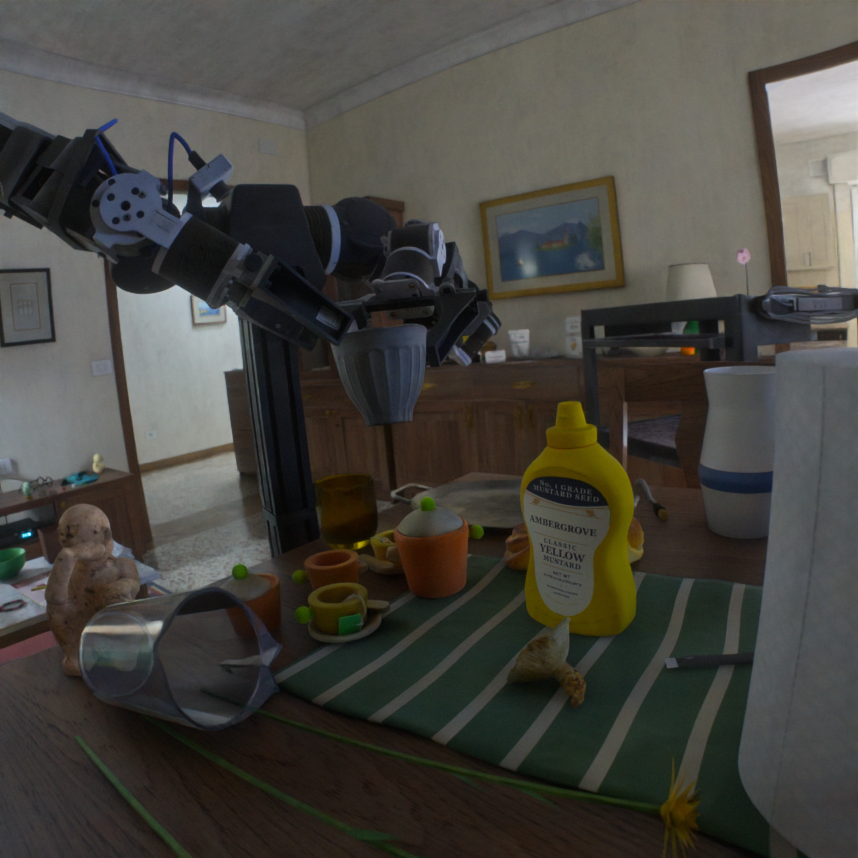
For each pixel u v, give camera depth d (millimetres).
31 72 2451
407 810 280
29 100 2465
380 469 3544
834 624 196
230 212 677
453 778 303
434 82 3249
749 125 2243
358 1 2476
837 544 193
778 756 224
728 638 403
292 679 419
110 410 2966
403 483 3373
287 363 768
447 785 297
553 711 353
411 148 3450
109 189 373
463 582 552
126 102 2889
